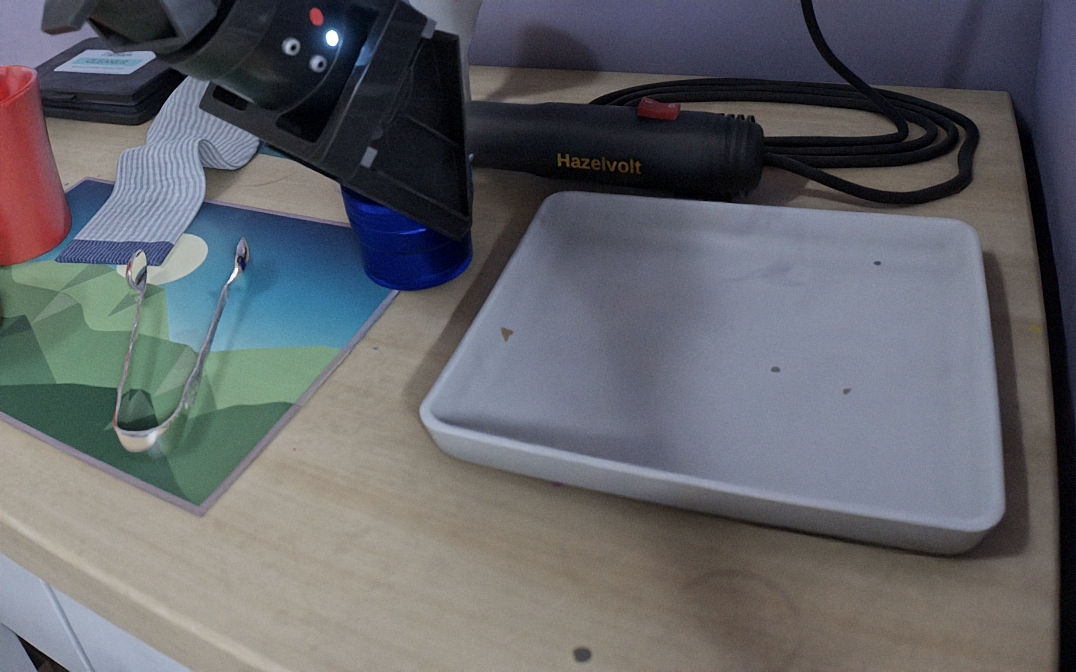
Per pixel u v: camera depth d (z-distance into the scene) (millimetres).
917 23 424
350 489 316
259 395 379
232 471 340
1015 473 211
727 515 243
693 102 500
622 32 558
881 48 444
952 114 389
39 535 333
